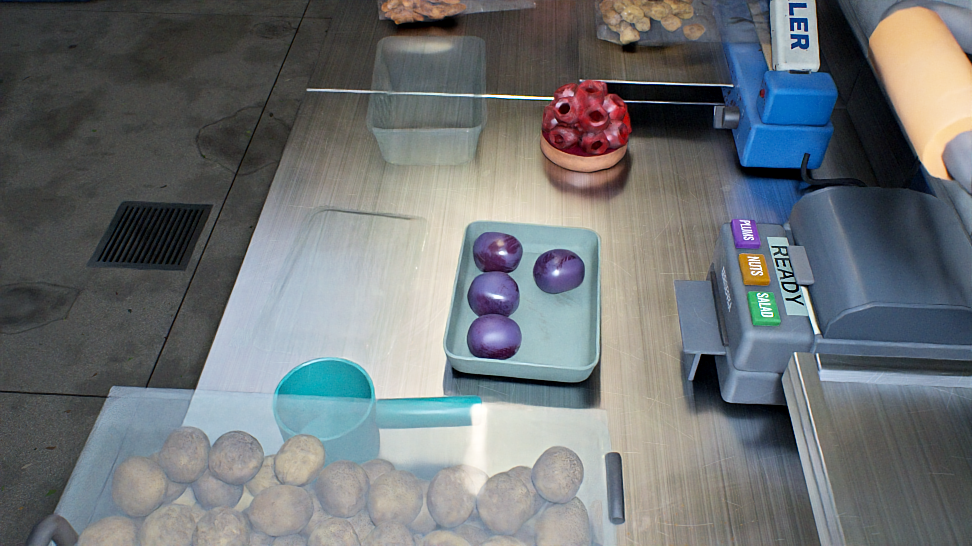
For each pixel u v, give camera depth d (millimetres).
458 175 879
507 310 714
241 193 2241
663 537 592
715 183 869
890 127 844
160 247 2095
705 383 687
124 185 2264
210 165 2326
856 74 937
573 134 863
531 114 957
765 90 825
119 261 2056
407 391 682
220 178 2285
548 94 985
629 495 615
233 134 2427
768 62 913
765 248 664
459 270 740
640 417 664
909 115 211
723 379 658
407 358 706
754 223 673
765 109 825
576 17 1114
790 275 643
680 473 628
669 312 743
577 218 831
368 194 857
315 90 993
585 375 673
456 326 719
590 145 859
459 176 877
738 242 658
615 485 442
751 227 670
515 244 749
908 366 447
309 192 859
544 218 831
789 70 827
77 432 1708
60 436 1701
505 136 927
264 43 2786
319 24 2874
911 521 396
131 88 2597
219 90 2589
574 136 863
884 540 390
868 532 392
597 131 856
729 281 652
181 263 2051
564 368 662
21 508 1588
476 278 722
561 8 1131
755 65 915
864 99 912
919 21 225
